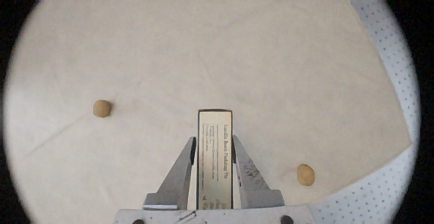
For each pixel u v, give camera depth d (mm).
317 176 441
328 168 437
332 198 437
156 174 486
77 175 515
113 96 498
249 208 93
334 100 434
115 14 496
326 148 438
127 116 493
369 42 421
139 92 489
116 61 496
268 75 452
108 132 501
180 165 142
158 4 481
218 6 464
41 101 529
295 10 442
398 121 414
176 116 478
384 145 420
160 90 482
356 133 429
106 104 471
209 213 91
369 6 419
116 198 500
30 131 536
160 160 484
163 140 483
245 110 459
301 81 443
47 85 525
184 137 477
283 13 446
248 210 91
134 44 490
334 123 435
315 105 440
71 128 515
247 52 457
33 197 541
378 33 418
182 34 475
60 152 521
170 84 479
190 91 474
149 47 485
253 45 455
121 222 87
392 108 416
